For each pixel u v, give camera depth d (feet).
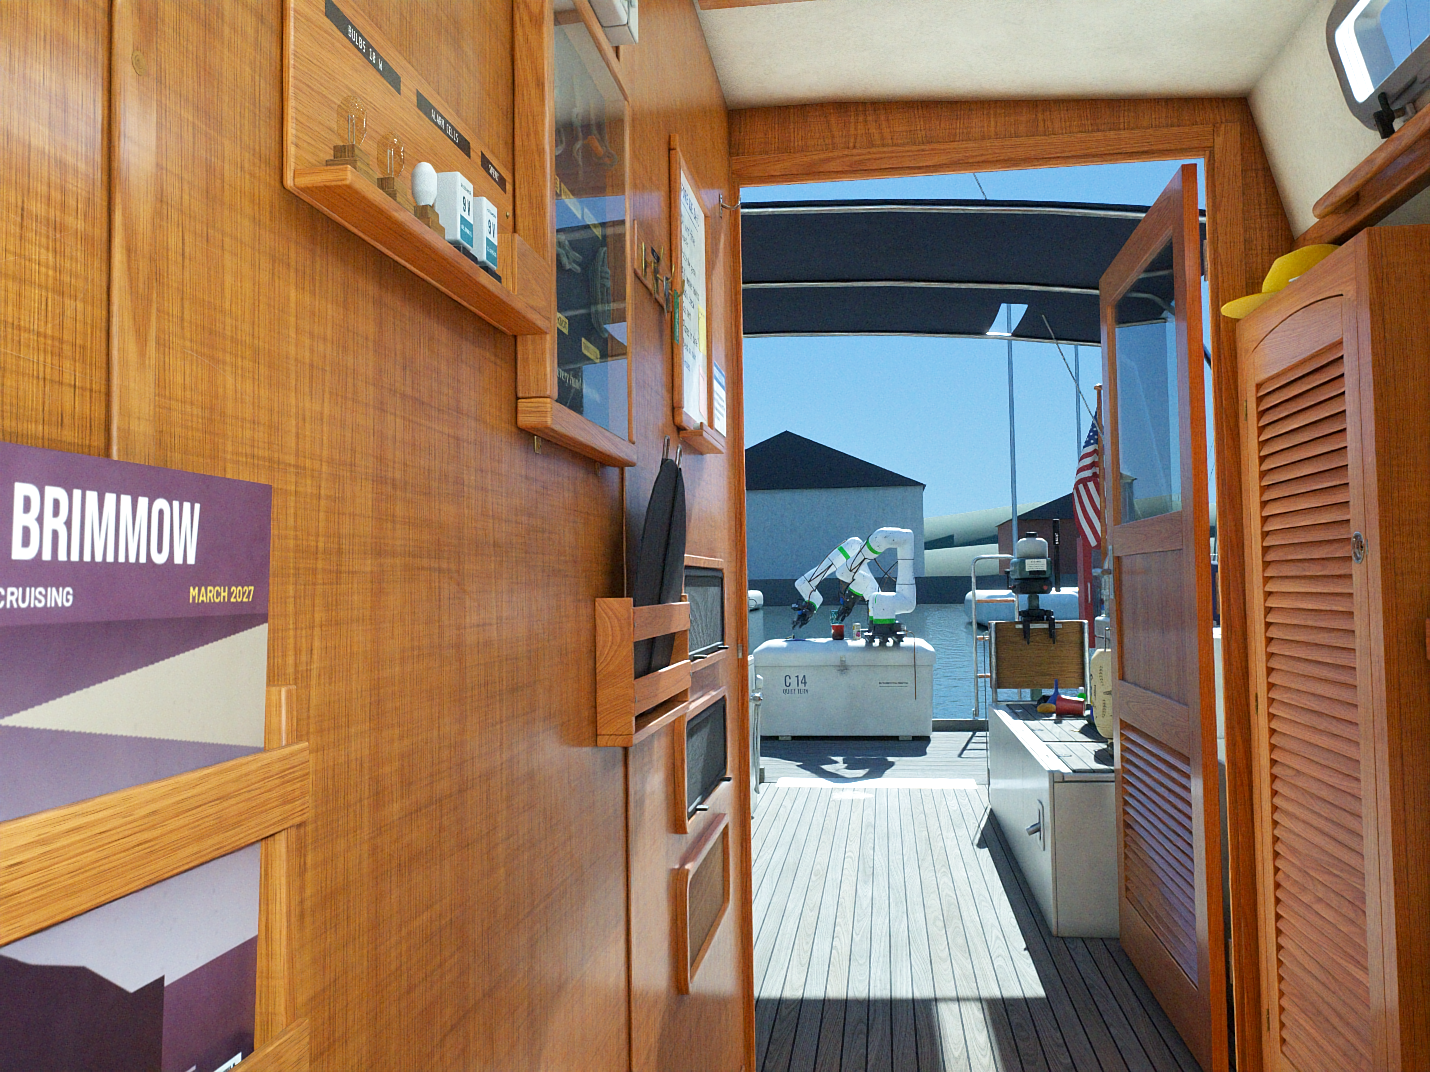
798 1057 8.165
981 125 7.778
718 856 6.663
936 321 16.568
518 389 3.169
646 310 5.002
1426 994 5.253
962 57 7.166
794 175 7.938
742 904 7.760
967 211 11.524
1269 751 6.987
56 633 1.255
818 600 26.591
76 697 1.287
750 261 13.687
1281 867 6.839
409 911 2.396
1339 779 5.965
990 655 17.611
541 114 3.191
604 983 4.005
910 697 24.404
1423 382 5.361
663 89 5.532
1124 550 9.857
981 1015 8.900
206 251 1.723
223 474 1.754
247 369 1.827
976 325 16.709
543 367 3.160
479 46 2.945
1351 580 5.784
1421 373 5.364
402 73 2.407
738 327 7.939
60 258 1.414
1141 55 7.030
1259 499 7.056
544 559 3.409
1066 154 7.666
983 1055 8.148
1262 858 7.144
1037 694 17.852
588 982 3.794
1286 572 6.641
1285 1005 6.830
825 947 10.628
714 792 6.332
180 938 1.484
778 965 10.147
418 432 2.499
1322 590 6.101
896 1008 9.075
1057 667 17.466
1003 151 7.724
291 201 1.977
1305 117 6.834
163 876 1.380
